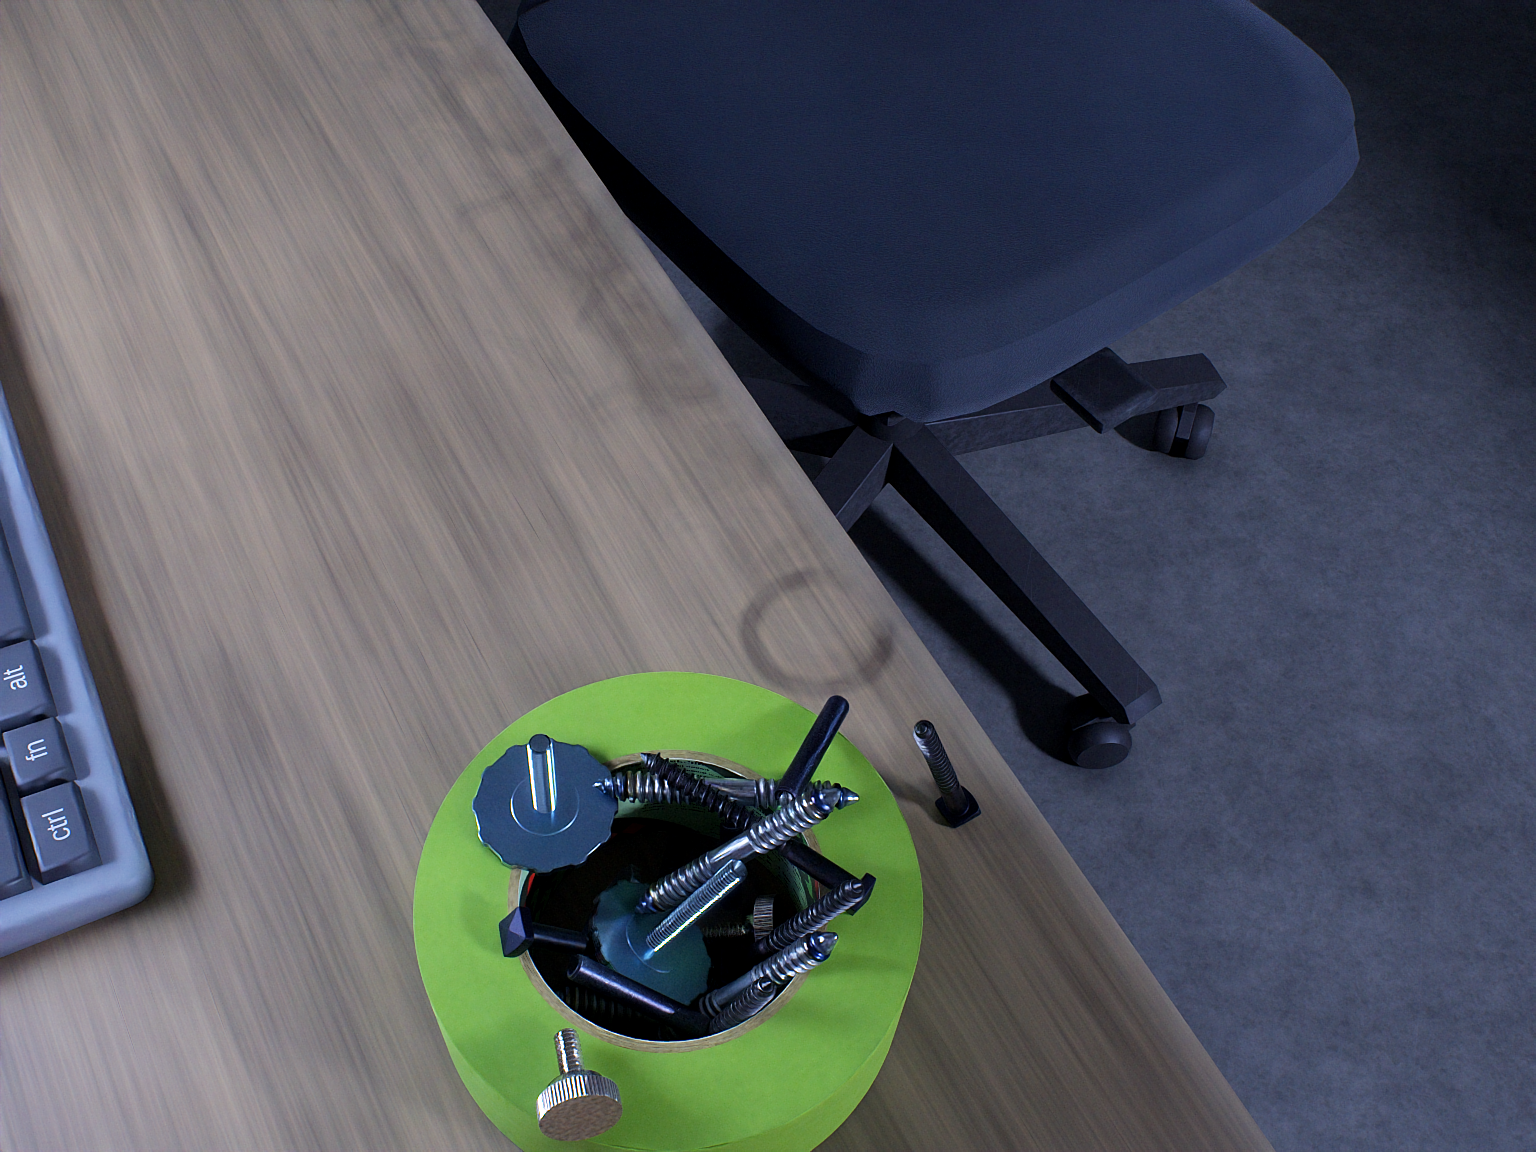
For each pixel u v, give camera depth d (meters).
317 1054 0.485
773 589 0.581
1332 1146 1.226
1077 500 1.559
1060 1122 0.479
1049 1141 0.476
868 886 0.449
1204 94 1.131
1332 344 1.678
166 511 0.594
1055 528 1.540
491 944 0.449
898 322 1.003
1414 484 1.579
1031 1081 0.486
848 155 1.092
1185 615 1.489
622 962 0.455
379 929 0.507
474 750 0.543
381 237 0.673
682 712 0.486
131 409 0.620
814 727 0.476
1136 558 1.523
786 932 0.456
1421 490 1.576
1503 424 1.625
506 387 0.630
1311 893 1.340
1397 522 1.553
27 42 0.736
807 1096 0.432
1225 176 1.083
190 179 0.690
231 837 0.523
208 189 0.686
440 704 0.552
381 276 0.661
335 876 0.517
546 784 0.450
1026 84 1.142
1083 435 1.603
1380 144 1.851
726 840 0.488
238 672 0.557
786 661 0.565
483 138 0.708
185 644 0.563
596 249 0.672
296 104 0.717
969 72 1.150
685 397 0.629
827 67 1.147
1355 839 1.368
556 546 0.589
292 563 0.582
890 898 0.460
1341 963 1.307
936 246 1.042
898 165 1.089
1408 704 1.442
